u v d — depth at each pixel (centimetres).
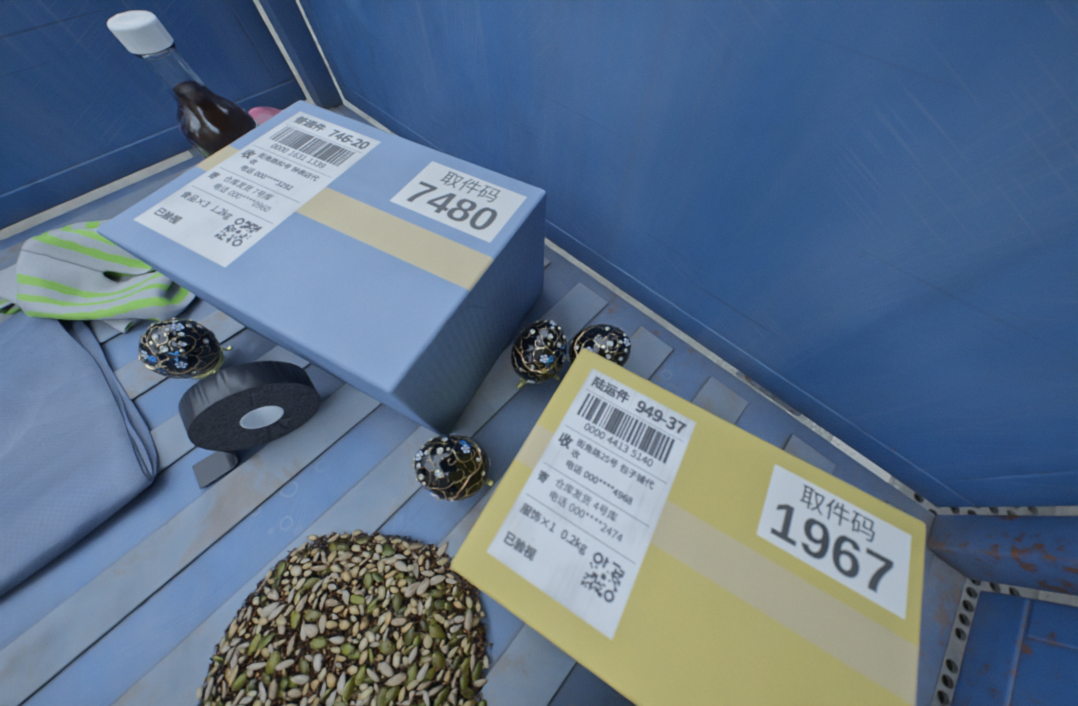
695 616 16.7
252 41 44.7
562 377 33.4
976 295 17.4
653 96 21.6
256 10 43.3
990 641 23.0
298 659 21.6
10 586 24.3
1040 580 22.1
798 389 29.6
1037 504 22.3
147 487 28.1
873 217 18.2
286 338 20.8
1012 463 21.7
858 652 16.2
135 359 32.9
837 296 22.2
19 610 24.3
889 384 23.8
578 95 25.2
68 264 33.7
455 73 32.4
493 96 31.1
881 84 14.9
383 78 41.6
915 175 16.0
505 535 18.1
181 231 23.3
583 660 15.8
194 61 42.2
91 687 22.5
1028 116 12.9
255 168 26.4
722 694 15.4
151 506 27.5
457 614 23.7
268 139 28.1
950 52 13.1
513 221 24.5
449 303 21.1
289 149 27.6
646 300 35.6
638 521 18.5
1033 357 17.5
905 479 28.3
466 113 35.3
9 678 22.4
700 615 16.7
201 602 24.7
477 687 22.7
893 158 16.1
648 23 19.2
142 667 23.0
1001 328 17.6
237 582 25.3
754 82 17.8
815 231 20.5
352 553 25.2
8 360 32.0
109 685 22.6
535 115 29.2
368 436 30.4
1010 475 22.3
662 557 17.8
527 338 27.6
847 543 18.3
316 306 20.8
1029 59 12.1
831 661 16.0
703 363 34.5
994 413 20.5
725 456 20.2
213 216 24.0
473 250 23.1
